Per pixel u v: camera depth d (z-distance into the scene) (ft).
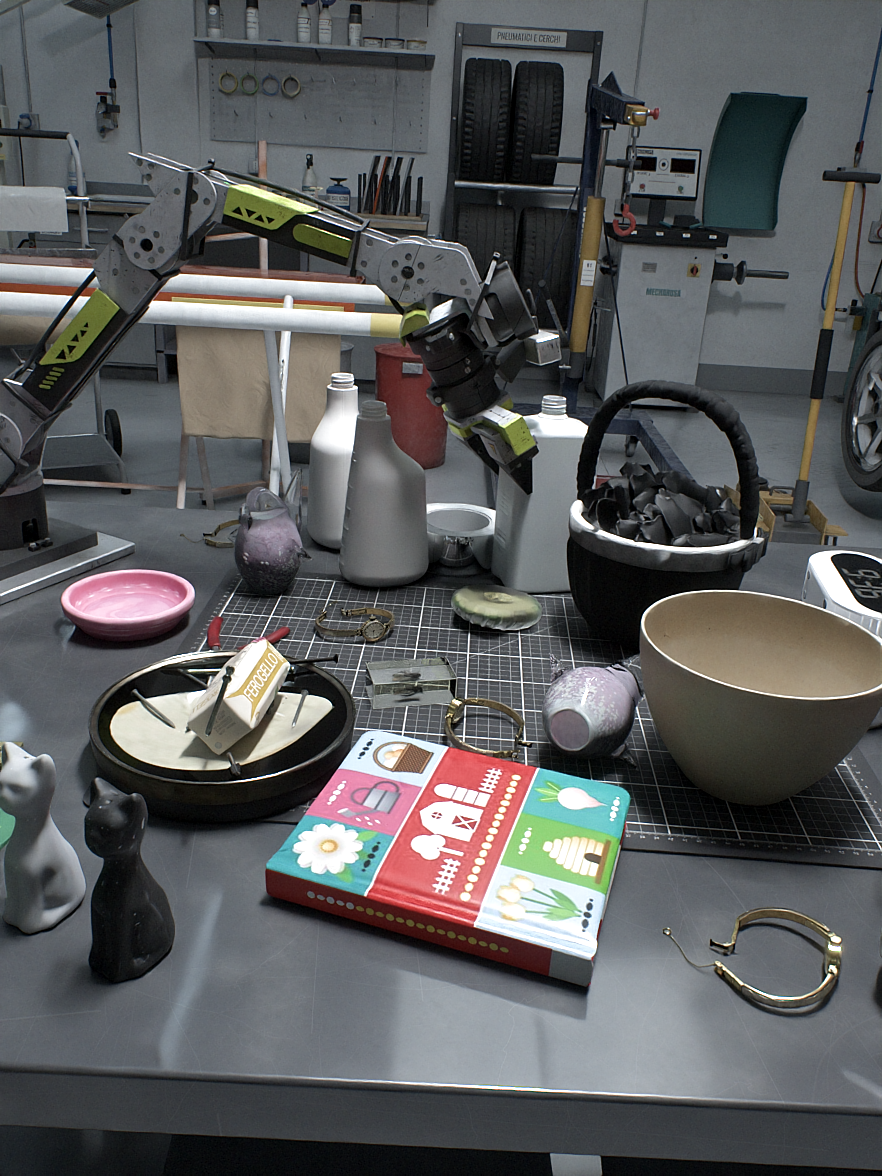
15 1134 3.806
